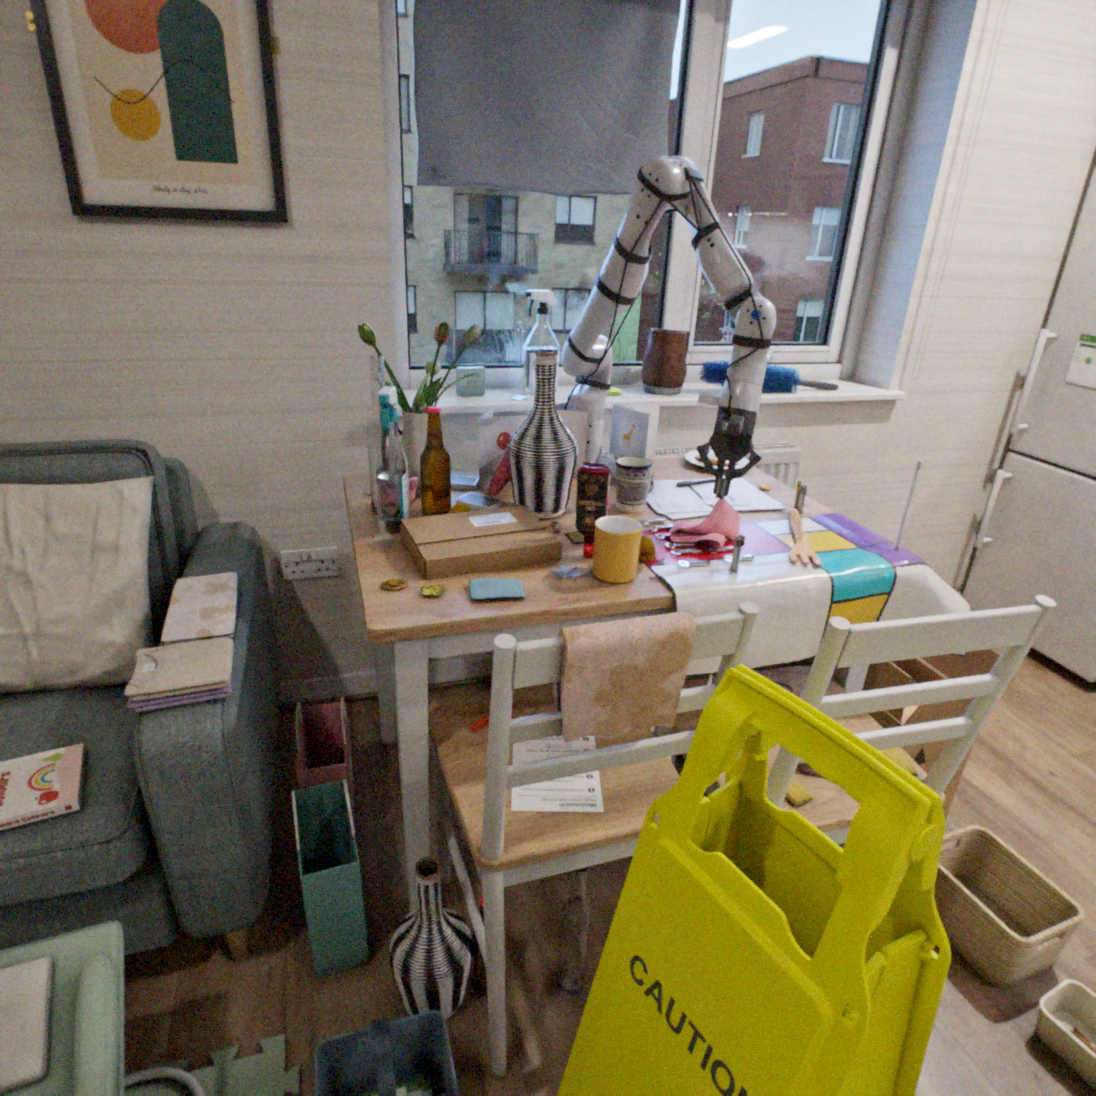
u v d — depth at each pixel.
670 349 1.998
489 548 1.256
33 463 1.412
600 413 1.699
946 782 1.173
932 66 2.003
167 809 1.106
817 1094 0.539
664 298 2.121
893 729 1.071
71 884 1.085
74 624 1.329
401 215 1.807
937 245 2.112
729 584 1.241
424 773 1.252
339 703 1.669
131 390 1.634
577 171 1.903
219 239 1.566
